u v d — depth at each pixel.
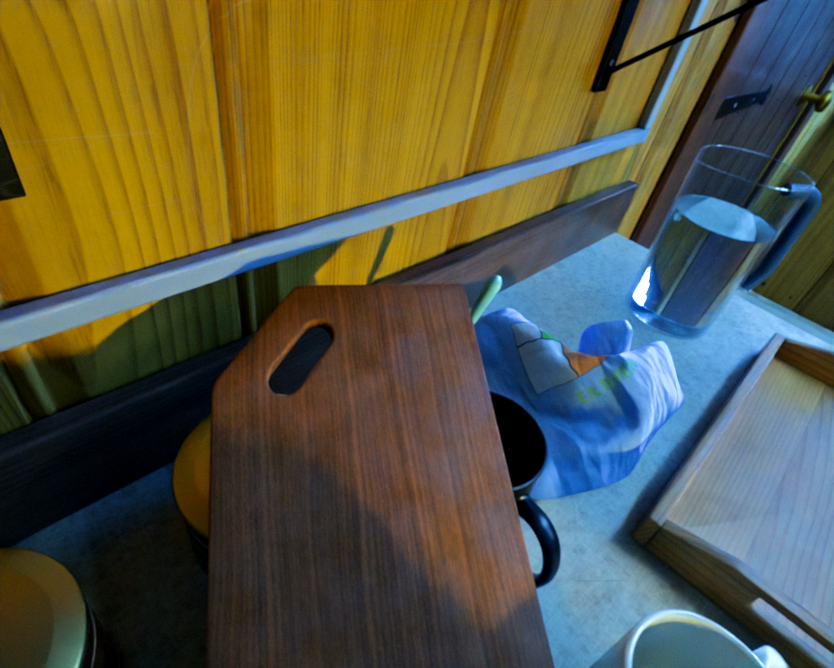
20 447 0.296
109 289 0.287
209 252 0.327
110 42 0.232
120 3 0.226
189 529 0.290
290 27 0.285
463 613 0.256
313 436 0.281
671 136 0.788
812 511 0.430
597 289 0.668
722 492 0.433
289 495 0.263
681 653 0.283
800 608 0.327
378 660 0.238
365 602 0.248
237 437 0.271
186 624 0.312
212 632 0.229
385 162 0.396
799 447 0.486
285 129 0.319
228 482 0.260
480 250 0.540
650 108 0.656
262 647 0.230
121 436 0.342
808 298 1.996
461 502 0.282
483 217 0.543
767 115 1.130
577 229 0.685
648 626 0.263
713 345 0.608
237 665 0.225
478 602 0.260
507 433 0.375
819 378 0.569
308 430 0.281
